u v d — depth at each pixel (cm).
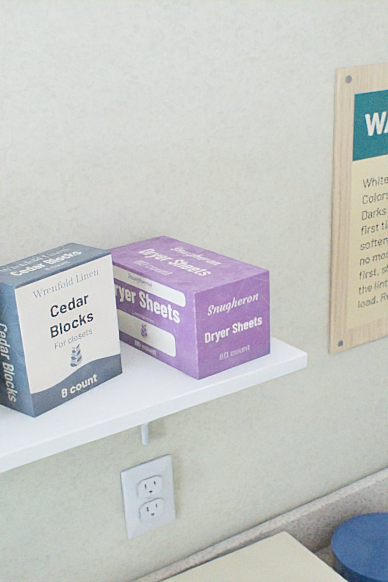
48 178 85.1
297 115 100.0
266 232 103.5
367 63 103.2
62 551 102.9
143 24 85.1
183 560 112.6
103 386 80.0
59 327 74.2
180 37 87.9
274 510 122.5
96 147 86.9
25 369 72.6
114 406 76.2
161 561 113.1
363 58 102.6
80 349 77.0
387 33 103.3
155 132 90.1
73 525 102.5
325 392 119.8
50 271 72.1
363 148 106.6
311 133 102.1
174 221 95.4
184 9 87.0
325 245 109.9
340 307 114.4
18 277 71.0
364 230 111.8
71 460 98.9
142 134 89.3
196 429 108.3
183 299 78.0
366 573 112.9
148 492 106.4
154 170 91.7
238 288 79.7
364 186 109.0
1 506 95.6
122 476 103.5
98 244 90.9
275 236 104.6
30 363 72.6
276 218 103.6
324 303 113.5
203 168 95.1
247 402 111.8
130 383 80.4
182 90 90.2
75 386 77.7
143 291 83.0
